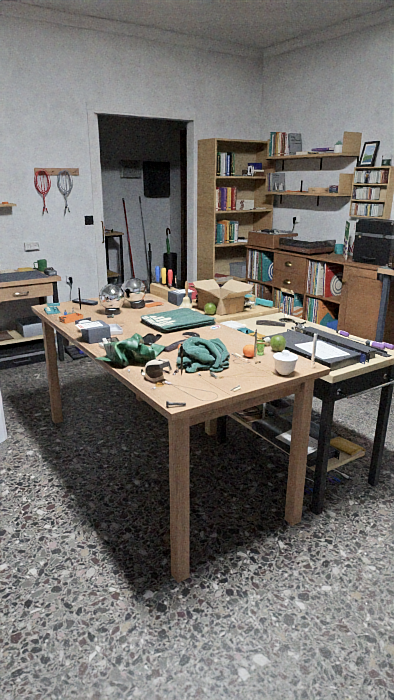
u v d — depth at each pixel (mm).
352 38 4136
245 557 2024
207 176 4859
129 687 1504
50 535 2147
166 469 2639
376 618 1743
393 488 2480
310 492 2447
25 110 3979
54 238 4408
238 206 5144
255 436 2982
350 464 2690
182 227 6967
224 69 4848
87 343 2255
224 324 2676
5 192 4074
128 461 2713
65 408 3342
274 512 2299
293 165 4967
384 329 3917
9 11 3708
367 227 3934
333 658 1597
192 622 1726
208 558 2018
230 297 2776
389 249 3809
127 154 6610
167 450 2825
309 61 4560
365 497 2409
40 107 4034
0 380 3806
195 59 4652
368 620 1735
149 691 1492
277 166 5162
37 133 4079
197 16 3987
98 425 3111
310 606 1792
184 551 1860
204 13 3915
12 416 3227
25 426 3096
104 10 3852
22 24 3795
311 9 3818
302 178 4896
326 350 2163
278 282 4827
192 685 1510
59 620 1732
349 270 4060
